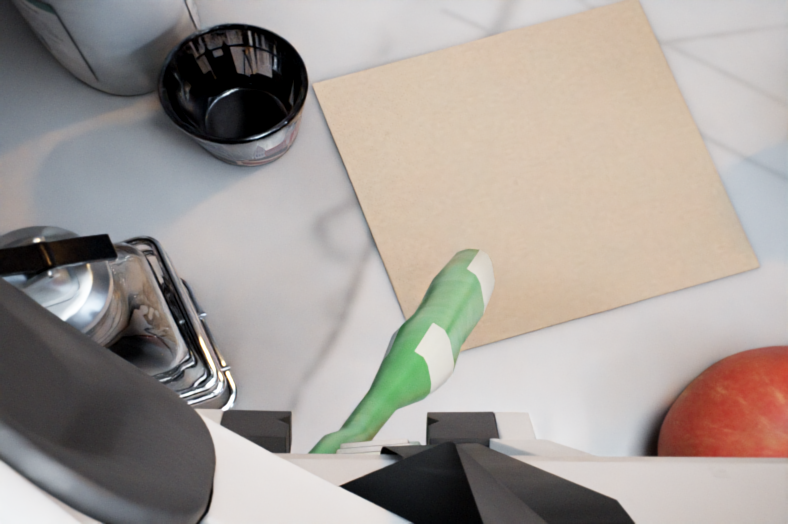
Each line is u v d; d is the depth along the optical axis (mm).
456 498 122
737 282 646
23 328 109
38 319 110
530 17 670
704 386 579
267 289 647
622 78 662
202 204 655
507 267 646
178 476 99
